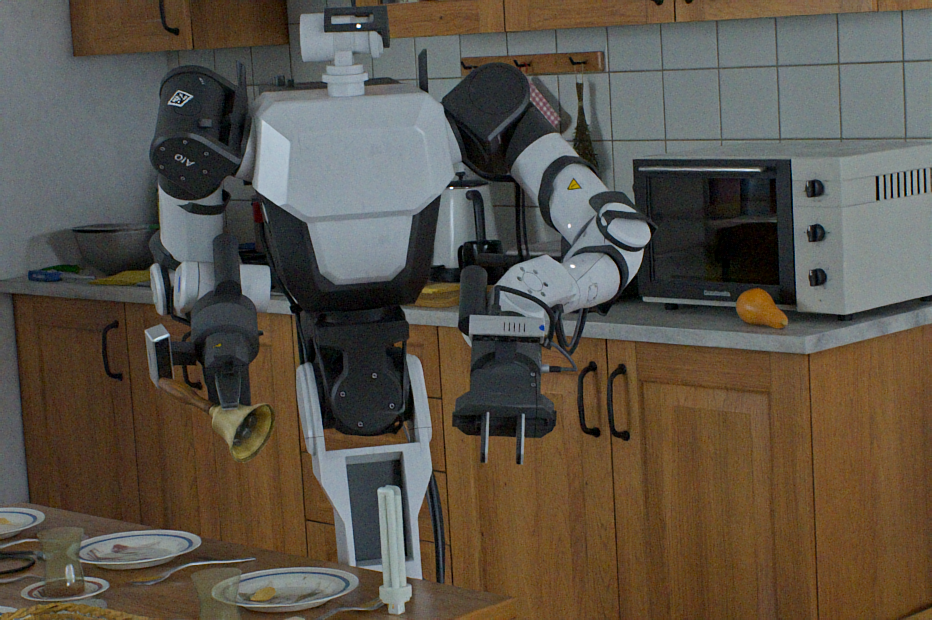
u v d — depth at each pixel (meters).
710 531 3.971
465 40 5.027
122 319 5.150
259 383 4.825
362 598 2.793
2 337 5.491
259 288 2.913
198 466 5.021
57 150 5.579
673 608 4.060
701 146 4.586
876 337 3.929
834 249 3.845
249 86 5.590
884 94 4.251
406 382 3.086
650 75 4.656
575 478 4.196
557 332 2.787
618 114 4.734
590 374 4.124
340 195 2.952
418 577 3.033
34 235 5.543
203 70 3.021
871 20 4.248
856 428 3.899
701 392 3.949
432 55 5.109
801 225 3.888
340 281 2.992
